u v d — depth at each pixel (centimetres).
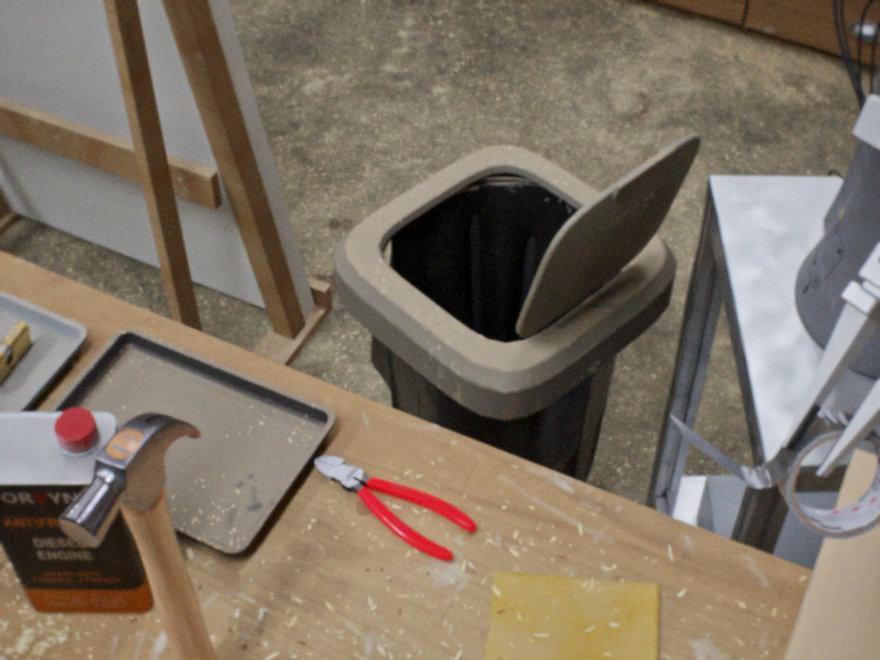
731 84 298.2
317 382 124.2
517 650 105.0
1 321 129.3
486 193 192.4
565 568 110.3
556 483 116.3
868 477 111.0
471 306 208.6
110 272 257.8
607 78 299.4
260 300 246.2
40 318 128.0
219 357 126.4
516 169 190.4
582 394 181.8
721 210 155.3
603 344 171.1
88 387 122.7
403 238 187.1
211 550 111.6
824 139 285.0
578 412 184.6
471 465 117.7
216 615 107.3
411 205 184.5
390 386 194.6
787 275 147.9
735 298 145.6
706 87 297.3
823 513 80.8
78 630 106.1
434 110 291.4
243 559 111.0
